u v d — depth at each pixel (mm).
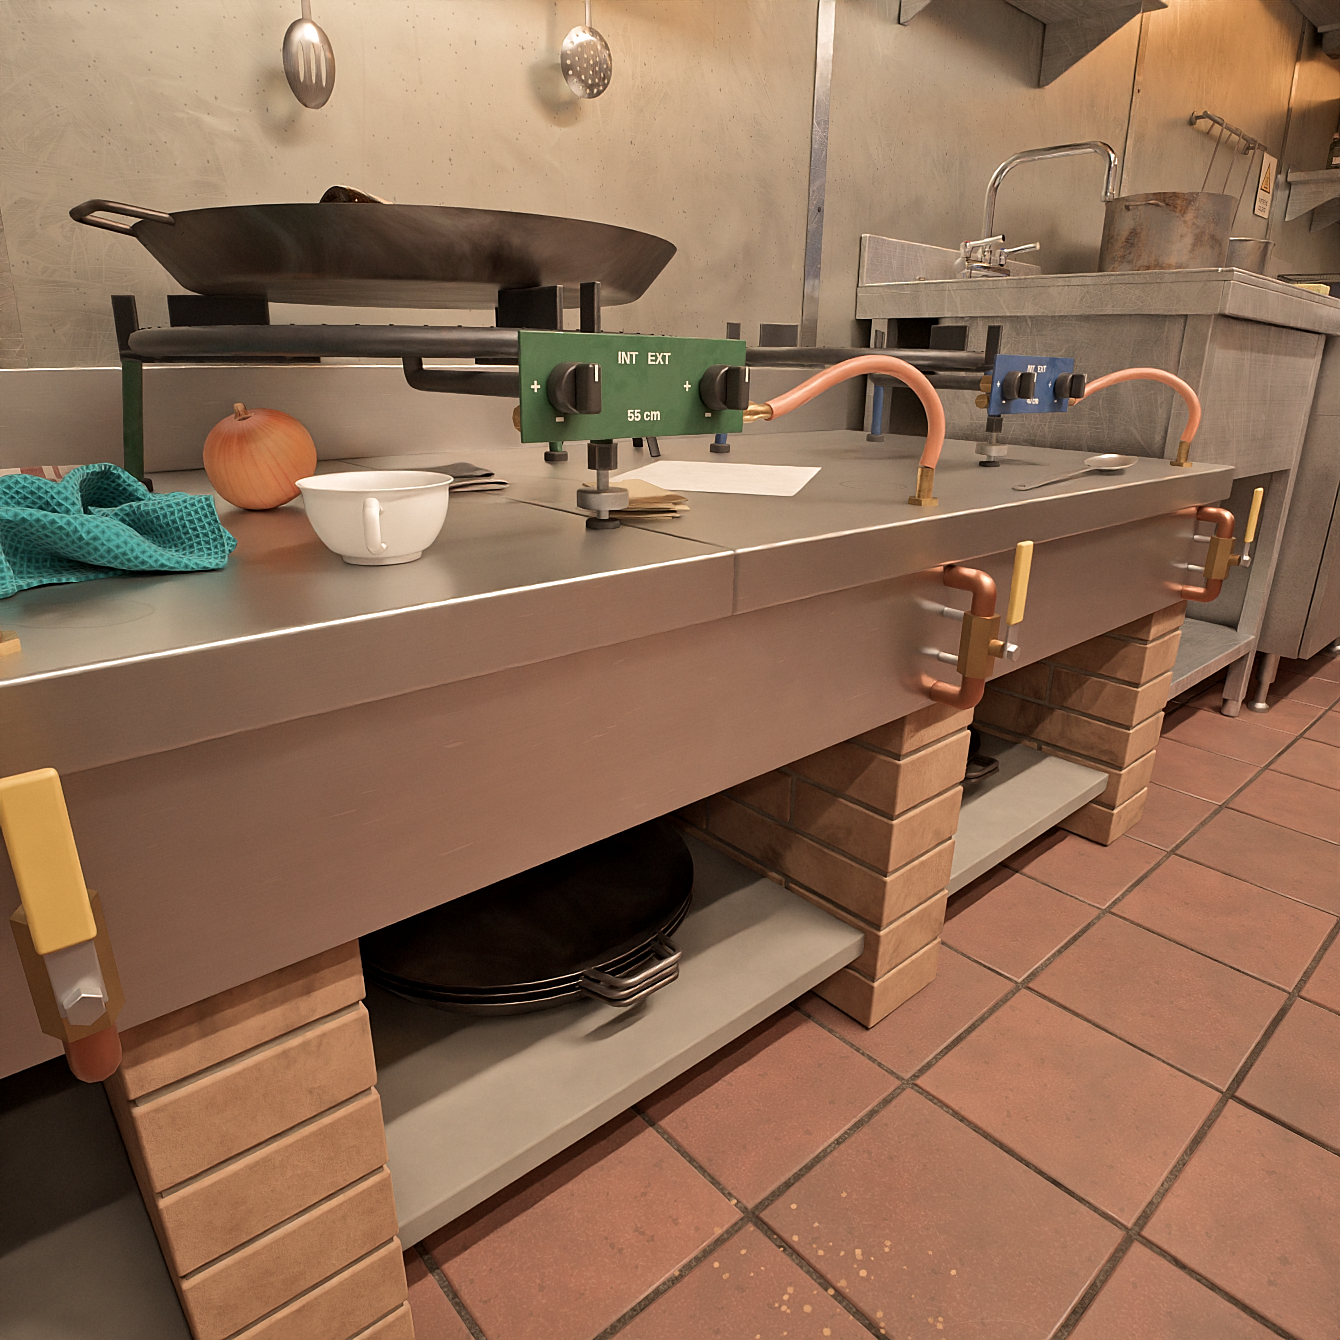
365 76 1076
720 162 1468
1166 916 1266
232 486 739
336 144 1075
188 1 934
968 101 1854
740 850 1157
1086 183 2256
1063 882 1350
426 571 556
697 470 1091
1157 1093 949
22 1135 716
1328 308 1632
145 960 442
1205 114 2509
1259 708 2035
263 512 763
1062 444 1596
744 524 734
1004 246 2078
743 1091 953
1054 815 1304
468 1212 806
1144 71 2313
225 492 746
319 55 988
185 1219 512
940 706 949
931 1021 1059
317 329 628
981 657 838
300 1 1006
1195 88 2534
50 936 339
